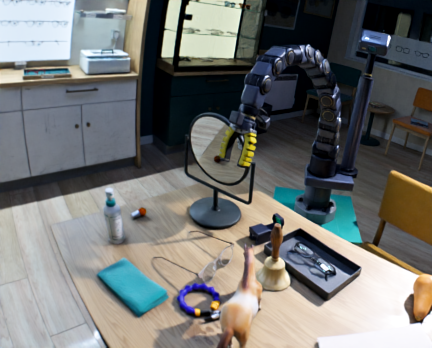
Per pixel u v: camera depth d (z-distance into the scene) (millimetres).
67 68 1529
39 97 1279
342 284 643
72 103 1505
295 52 798
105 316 363
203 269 545
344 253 787
